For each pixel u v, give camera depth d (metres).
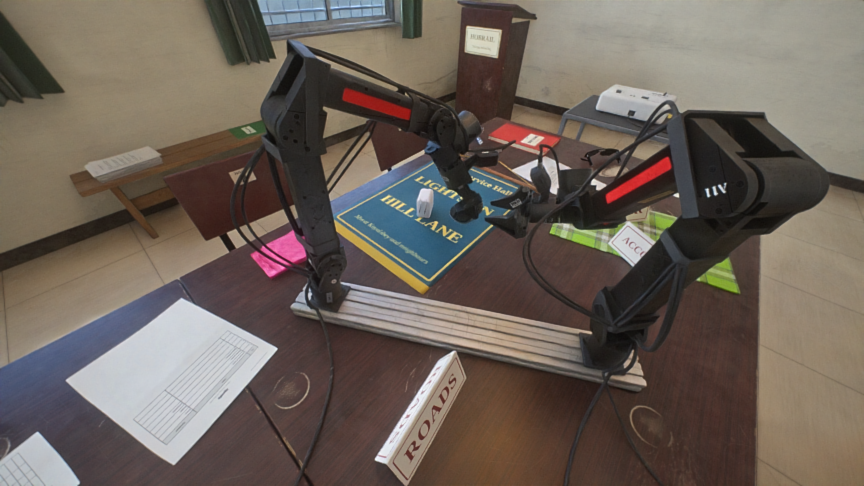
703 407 0.508
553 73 3.513
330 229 0.505
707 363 0.566
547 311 0.650
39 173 1.617
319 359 0.561
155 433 0.466
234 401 0.504
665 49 2.776
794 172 0.263
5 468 0.431
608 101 1.406
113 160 1.692
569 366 0.528
